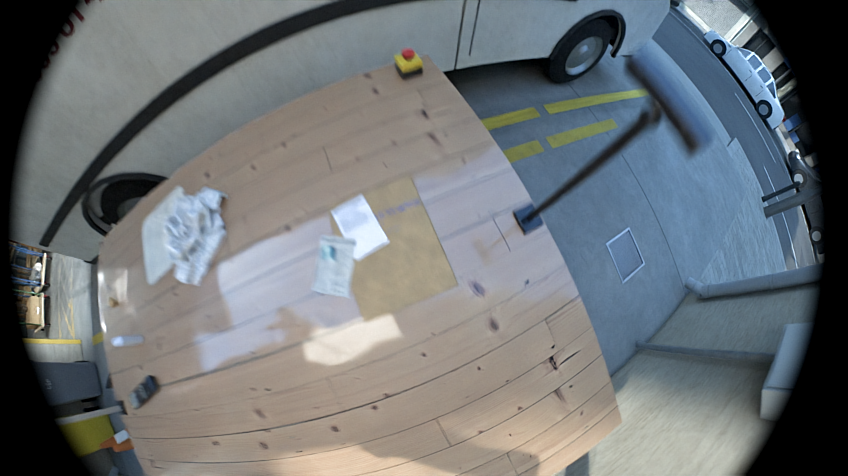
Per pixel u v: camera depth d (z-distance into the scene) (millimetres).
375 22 772
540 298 487
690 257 1238
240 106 841
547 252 515
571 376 434
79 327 993
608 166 1441
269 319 474
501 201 549
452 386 439
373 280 497
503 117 1529
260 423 400
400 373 448
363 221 531
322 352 458
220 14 451
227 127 895
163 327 451
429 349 462
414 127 607
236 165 587
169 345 438
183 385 408
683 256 1243
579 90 1659
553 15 923
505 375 443
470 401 429
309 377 441
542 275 501
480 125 610
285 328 470
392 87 651
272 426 401
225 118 846
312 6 603
